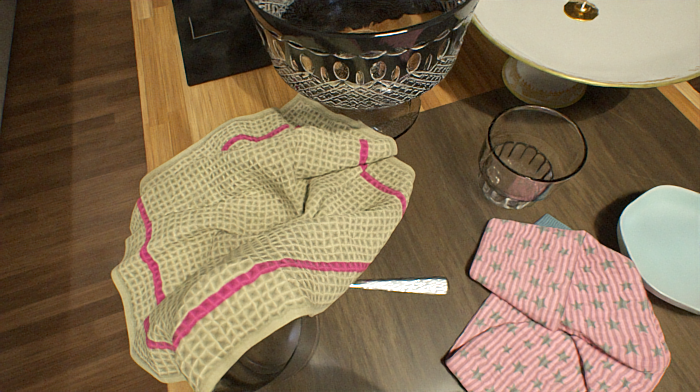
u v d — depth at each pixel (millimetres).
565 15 374
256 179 370
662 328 318
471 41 492
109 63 1814
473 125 425
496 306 326
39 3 2049
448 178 393
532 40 357
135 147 1570
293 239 281
